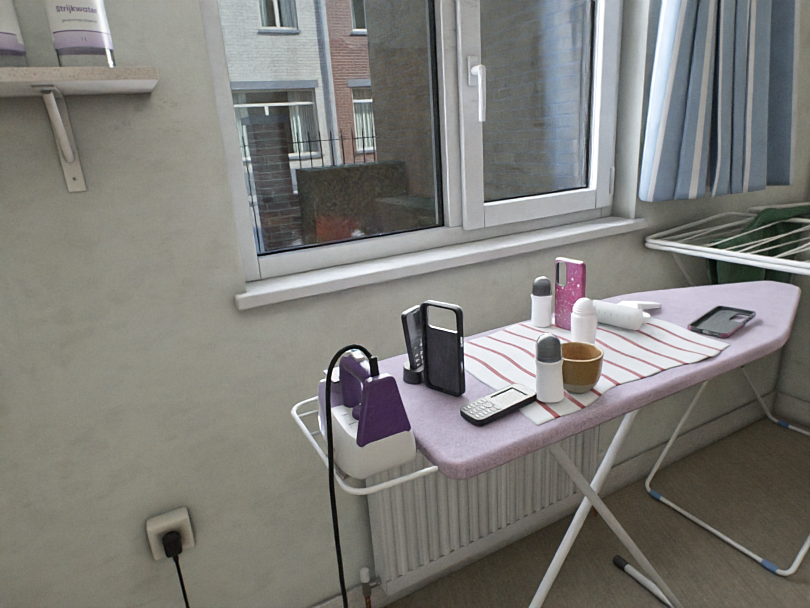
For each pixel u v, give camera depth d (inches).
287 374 47.82
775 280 67.85
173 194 39.86
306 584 54.53
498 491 59.31
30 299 37.21
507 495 60.18
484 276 55.65
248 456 47.98
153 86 33.93
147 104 37.67
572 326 39.73
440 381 35.18
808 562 61.65
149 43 36.84
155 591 46.93
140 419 42.73
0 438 38.42
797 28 57.59
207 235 41.71
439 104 53.22
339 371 30.18
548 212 60.90
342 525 54.85
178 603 48.26
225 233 42.31
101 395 40.92
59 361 39.00
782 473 76.99
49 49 34.37
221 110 43.05
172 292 41.52
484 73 50.34
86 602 44.28
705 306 46.97
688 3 51.74
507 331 44.36
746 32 55.83
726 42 54.66
